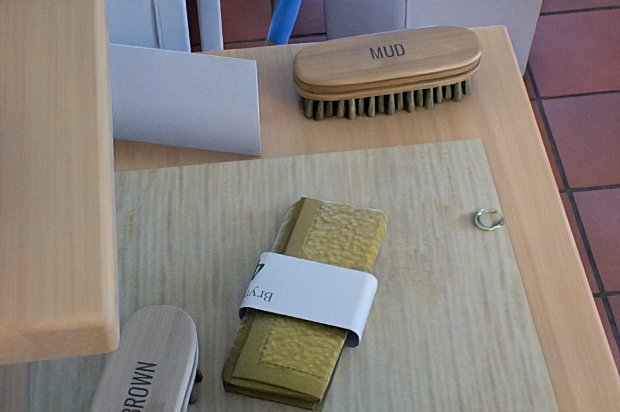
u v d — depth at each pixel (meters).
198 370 0.913
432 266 0.986
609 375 0.927
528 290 0.975
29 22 0.500
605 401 0.914
